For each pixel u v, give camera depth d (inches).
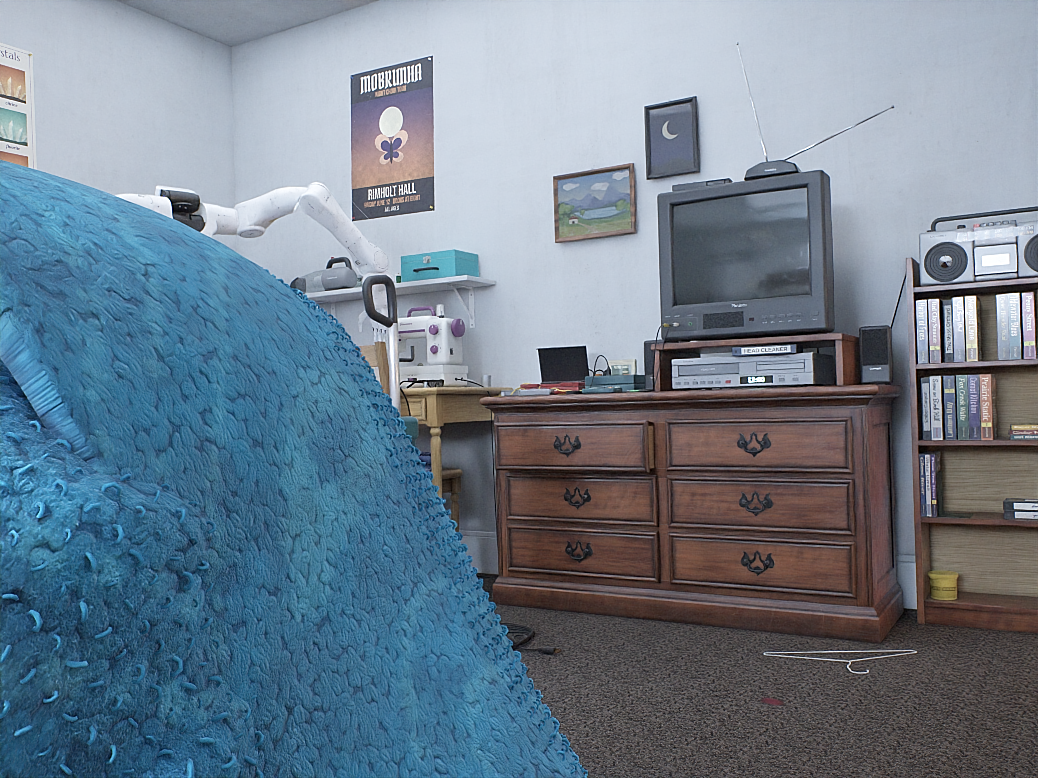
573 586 120.63
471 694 8.01
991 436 105.18
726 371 110.02
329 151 166.72
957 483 113.52
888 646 99.81
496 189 148.63
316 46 168.14
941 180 115.20
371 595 7.40
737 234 108.60
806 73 123.53
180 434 5.90
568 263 142.06
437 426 130.43
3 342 5.21
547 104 143.74
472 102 150.87
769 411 107.63
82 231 6.31
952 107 114.51
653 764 69.42
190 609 5.49
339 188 165.57
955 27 114.27
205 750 5.23
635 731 76.43
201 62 173.05
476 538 150.24
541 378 137.24
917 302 109.85
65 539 4.75
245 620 5.98
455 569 9.19
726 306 109.24
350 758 6.42
